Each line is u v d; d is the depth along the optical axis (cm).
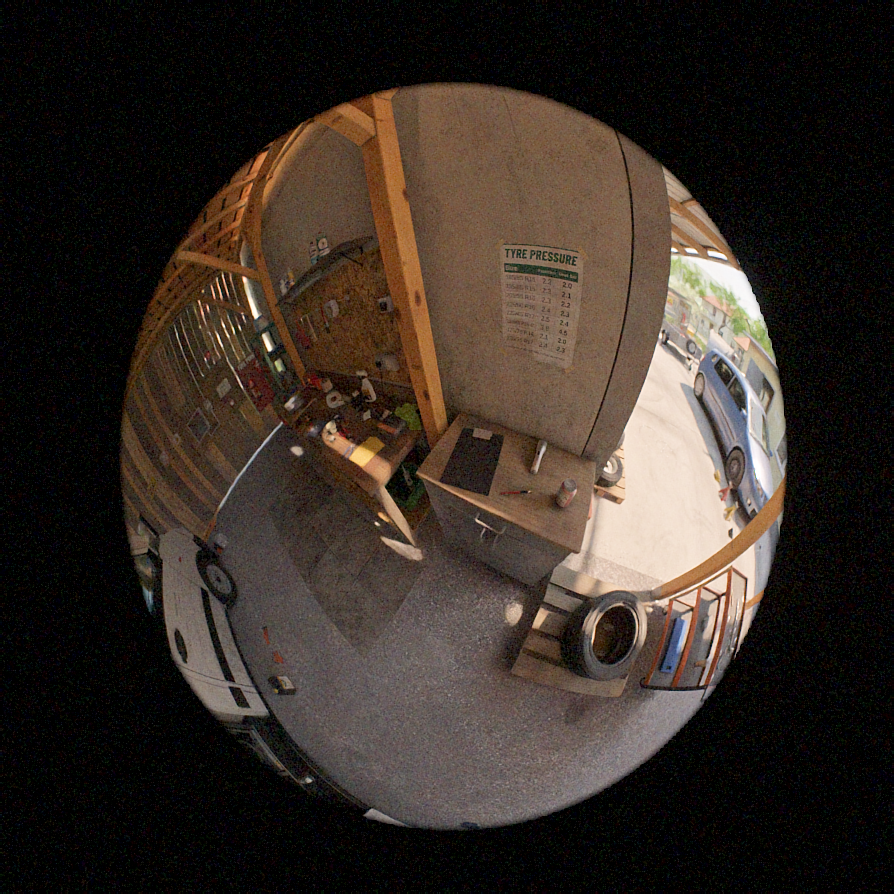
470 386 104.7
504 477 88.5
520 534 82.6
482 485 87.3
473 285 66.6
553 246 41.4
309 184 35.4
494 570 149.0
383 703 86.2
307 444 179.4
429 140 19.9
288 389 197.4
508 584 140.9
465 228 49.9
